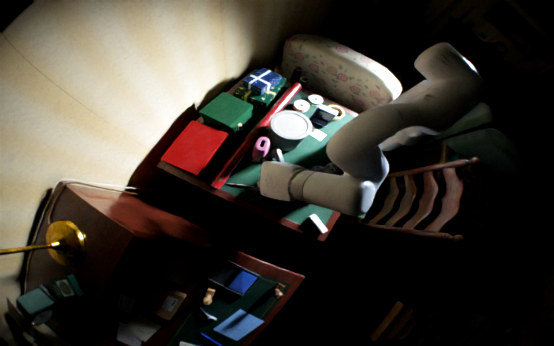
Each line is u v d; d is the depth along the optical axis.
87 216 0.299
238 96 0.734
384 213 0.863
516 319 0.523
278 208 0.712
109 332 0.435
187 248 0.566
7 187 0.174
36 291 0.199
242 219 1.350
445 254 1.556
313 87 1.065
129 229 0.314
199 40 0.427
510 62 0.928
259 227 1.357
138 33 0.252
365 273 1.399
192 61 0.486
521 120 1.490
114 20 0.176
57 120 0.238
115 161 0.493
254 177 0.722
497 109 1.856
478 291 1.164
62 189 0.296
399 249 1.484
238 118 0.652
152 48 0.322
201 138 0.632
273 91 0.744
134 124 0.475
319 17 0.975
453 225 1.636
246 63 0.786
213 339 0.509
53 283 0.230
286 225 0.704
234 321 0.538
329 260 1.380
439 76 0.205
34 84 0.140
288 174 0.364
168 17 0.270
